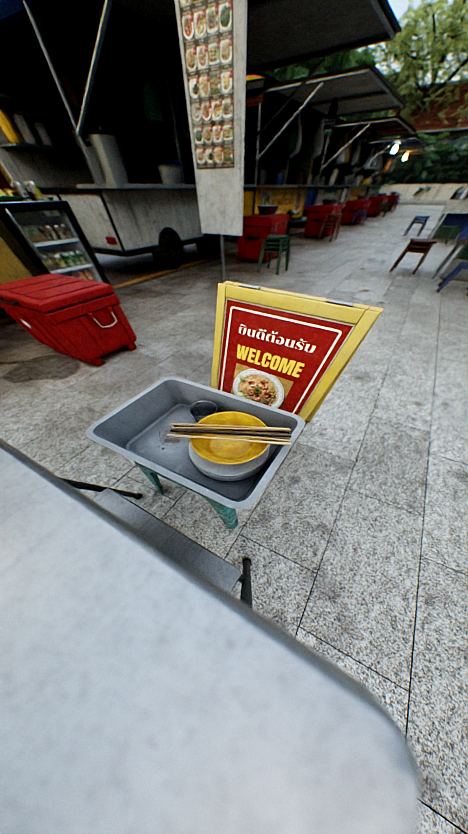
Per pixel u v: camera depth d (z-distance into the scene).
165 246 2.985
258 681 0.110
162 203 2.672
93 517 0.165
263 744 0.097
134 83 2.797
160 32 1.884
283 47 2.103
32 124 2.436
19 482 0.185
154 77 1.909
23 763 0.094
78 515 0.166
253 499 0.338
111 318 1.378
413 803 0.088
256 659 0.115
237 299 0.557
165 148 3.388
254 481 0.469
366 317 0.435
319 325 0.497
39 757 0.095
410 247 2.880
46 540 0.154
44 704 0.105
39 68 2.283
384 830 0.084
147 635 0.121
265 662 0.114
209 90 1.348
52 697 0.107
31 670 0.113
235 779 0.092
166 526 0.547
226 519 0.649
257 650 0.117
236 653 0.116
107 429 0.471
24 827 0.085
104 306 1.295
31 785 0.091
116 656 0.116
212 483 0.470
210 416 0.432
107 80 2.677
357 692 0.109
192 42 1.235
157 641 0.120
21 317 1.319
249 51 2.156
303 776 0.092
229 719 0.102
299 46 2.100
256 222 3.074
